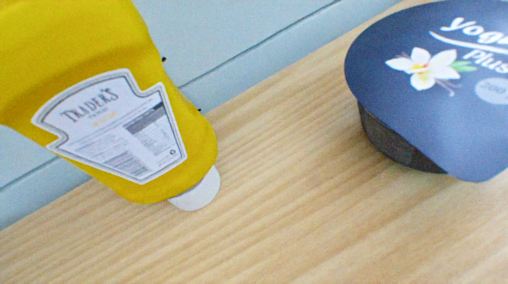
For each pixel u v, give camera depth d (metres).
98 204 0.219
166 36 0.209
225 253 0.165
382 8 0.291
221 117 0.238
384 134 0.138
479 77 0.117
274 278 0.149
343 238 0.151
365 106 0.125
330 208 0.163
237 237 0.169
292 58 0.281
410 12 0.156
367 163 0.173
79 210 0.221
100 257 0.188
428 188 0.154
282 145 0.201
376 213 0.154
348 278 0.139
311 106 0.216
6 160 0.218
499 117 0.104
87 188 0.233
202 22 0.214
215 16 0.216
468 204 0.143
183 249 0.174
